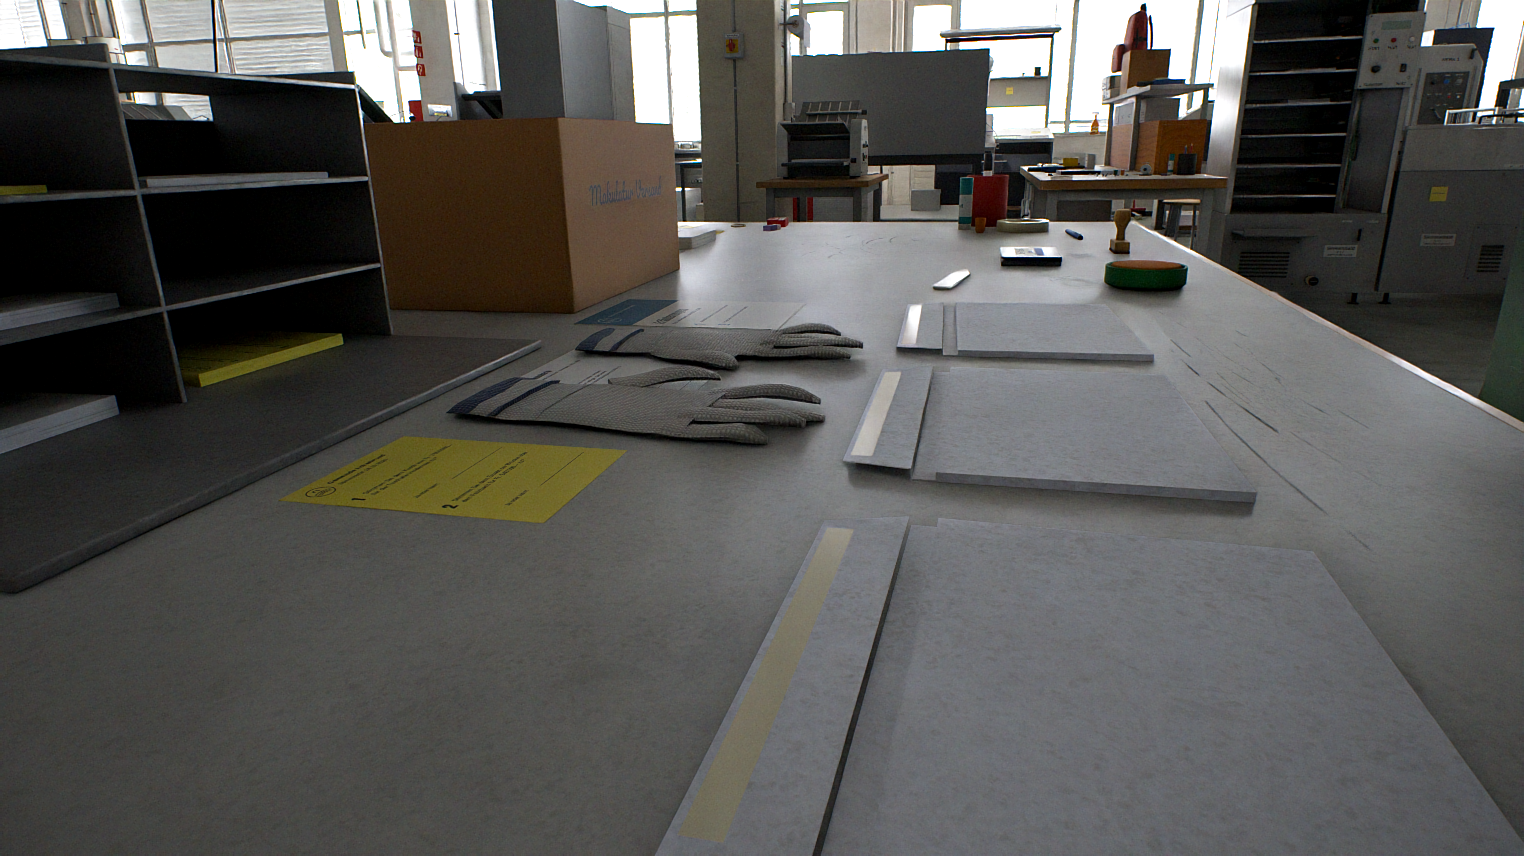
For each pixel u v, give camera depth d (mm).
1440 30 8448
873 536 380
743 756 245
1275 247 4917
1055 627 306
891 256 1365
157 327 586
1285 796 225
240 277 711
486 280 954
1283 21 5070
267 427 543
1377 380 622
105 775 251
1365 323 4436
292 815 234
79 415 551
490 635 319
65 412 542
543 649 309
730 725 259
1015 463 462
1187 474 442
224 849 223
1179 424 519
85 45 536
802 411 556
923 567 361
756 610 332
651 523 411
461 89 4589
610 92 4291
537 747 258
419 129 921
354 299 809
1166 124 4377
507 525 412
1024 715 260
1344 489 433
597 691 284
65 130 557
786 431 539
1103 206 5622
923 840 214
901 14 10796
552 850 220
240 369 675
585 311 956
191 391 631
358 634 321
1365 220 4778
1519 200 4604
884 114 6030
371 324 812
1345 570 352
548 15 3728
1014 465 460
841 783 240
